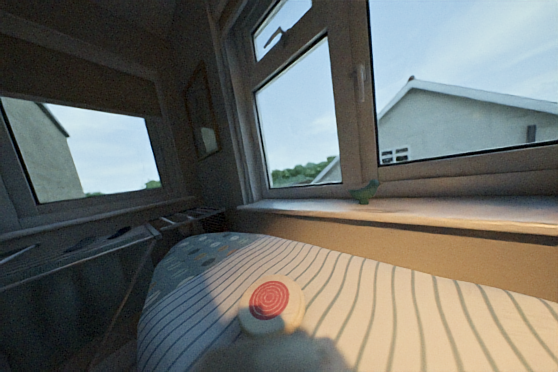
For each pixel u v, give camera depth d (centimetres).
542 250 26.1
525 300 17.2
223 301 24.8
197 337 19.5
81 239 79.2
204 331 20.2
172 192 127.7
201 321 21.8
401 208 40.6
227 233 57.9
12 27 67.9
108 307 55.7
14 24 68.4
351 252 49.7
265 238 46.8
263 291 22.4
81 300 51.8
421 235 36.7
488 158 38.7
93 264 53.9
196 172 129.1
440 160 44.5
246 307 20.1
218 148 90.6
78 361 76.6
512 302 17.3
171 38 108.8
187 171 123.3
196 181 128.7
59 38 77.8
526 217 26.2
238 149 86.6
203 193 128.1
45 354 45.6
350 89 54.6
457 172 42.7
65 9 78.8
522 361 12.8
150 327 22.6
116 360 85.9
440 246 34.8
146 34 106.0
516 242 27.8
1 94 66.3
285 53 69.0
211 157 104.3
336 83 57.3
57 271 45.0
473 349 14.0
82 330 52.0
